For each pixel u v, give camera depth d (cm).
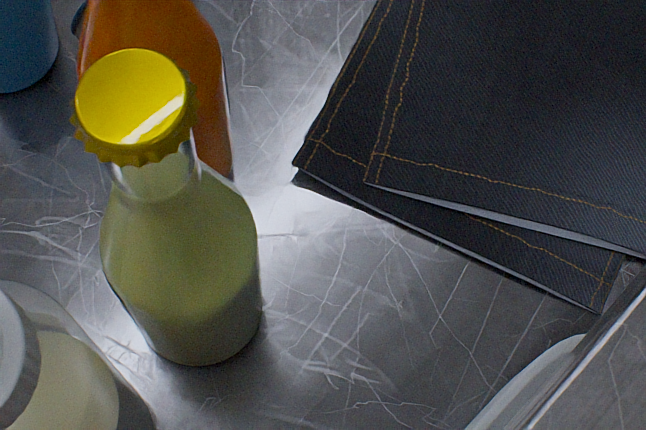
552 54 43.3
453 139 41.7
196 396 38.2
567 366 22.1
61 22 44.6
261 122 42.9
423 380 38.7
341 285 40.2
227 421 37.8
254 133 42.7
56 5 45.0
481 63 43.2
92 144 21.8
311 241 40.9
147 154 21.8
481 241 40.5
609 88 42.8
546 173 41.2
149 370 38.5
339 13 45.3
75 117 22.0
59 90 43.3
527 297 40.2
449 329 39.6
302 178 42.0
